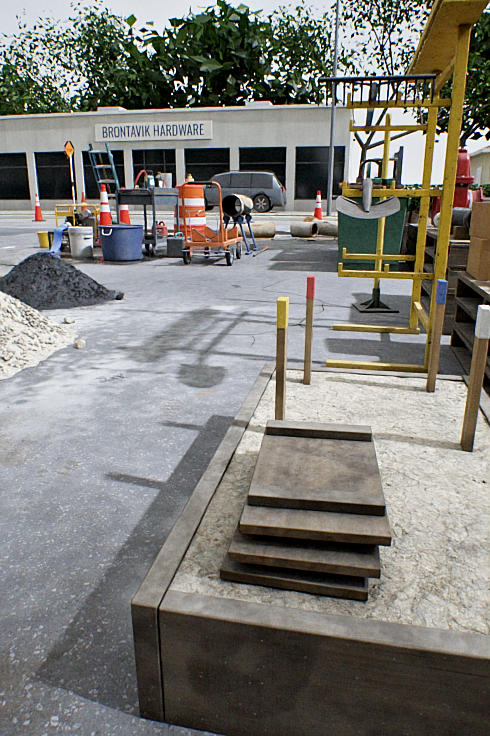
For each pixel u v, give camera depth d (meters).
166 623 0.680
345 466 0.867
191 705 0.714
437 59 2.316
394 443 1.150
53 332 2.682
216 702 0.704
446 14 1.747
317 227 10.267
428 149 2.624
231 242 6.010
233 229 6.345
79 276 3.908
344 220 5.161
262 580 0.716
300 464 0.874
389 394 1.438
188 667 0.695
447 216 2.037
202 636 0.675
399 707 0.645
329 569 0.690
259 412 1.316
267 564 0.705
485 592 0.709
